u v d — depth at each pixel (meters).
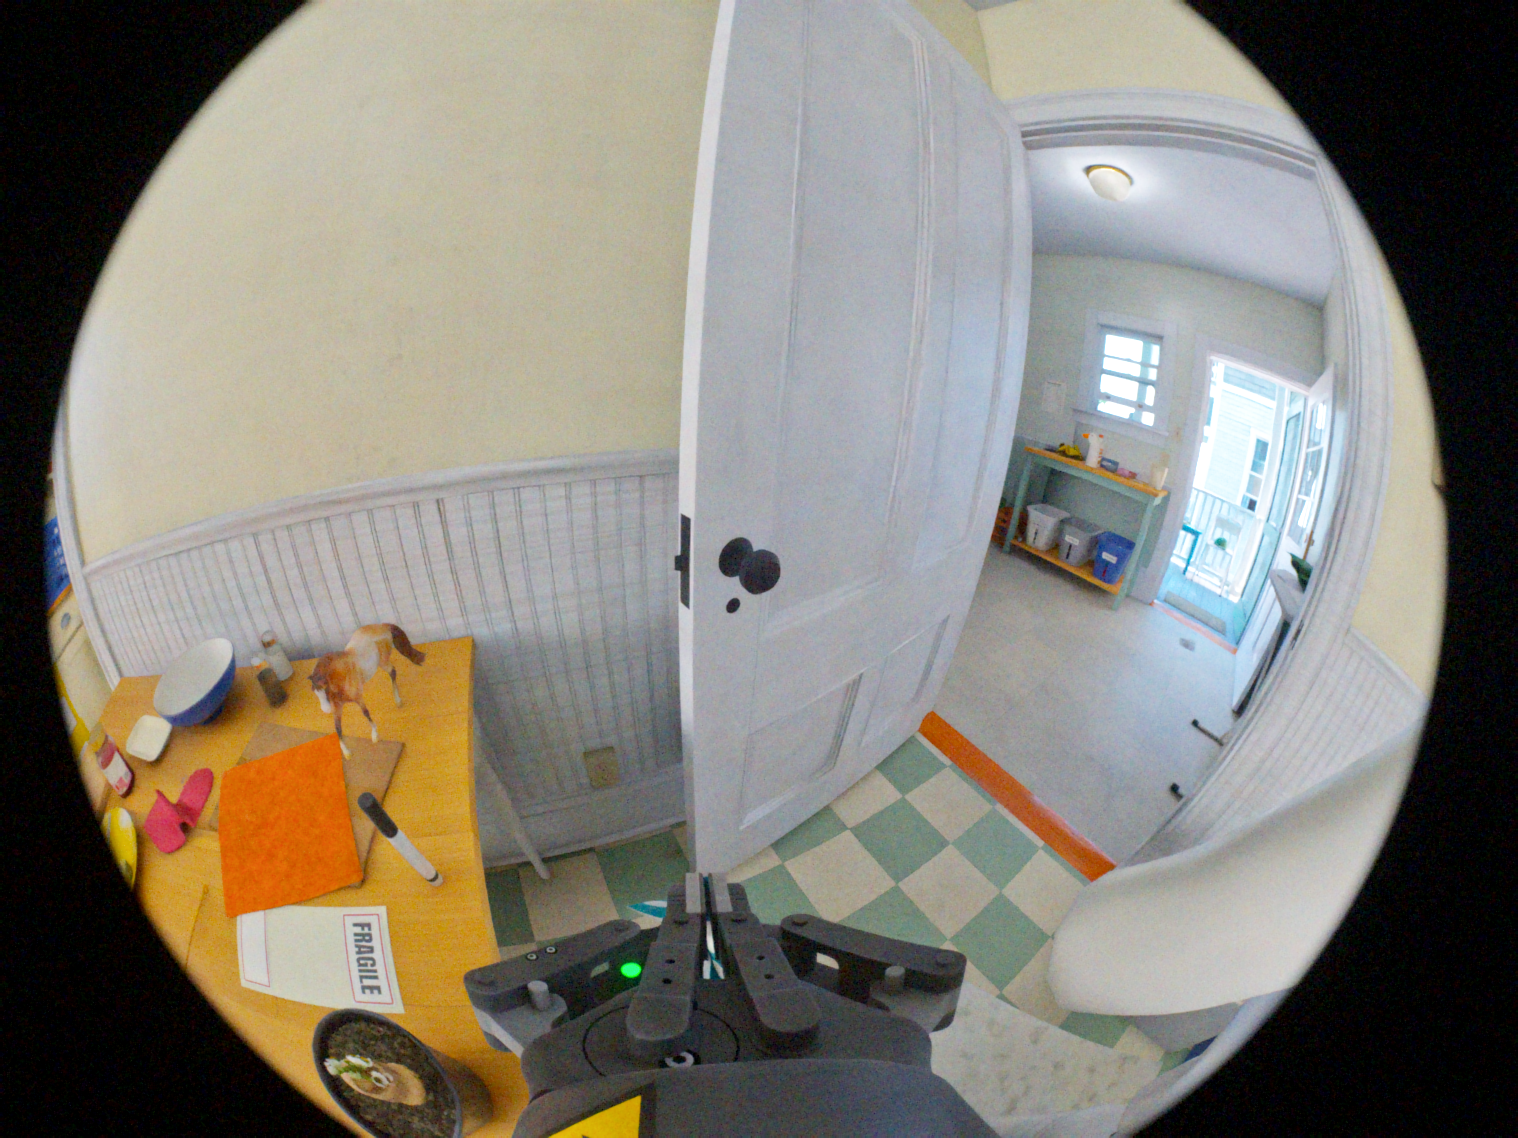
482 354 0.498
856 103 0.379
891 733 1.233
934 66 0.397
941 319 0.644
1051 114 0.517
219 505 0.316
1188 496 2.138
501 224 0.427
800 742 0.875
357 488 0.451
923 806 1.130
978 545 1.114
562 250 0.488
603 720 0.839
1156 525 2.317
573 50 0.311
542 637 0.706
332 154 0.214
